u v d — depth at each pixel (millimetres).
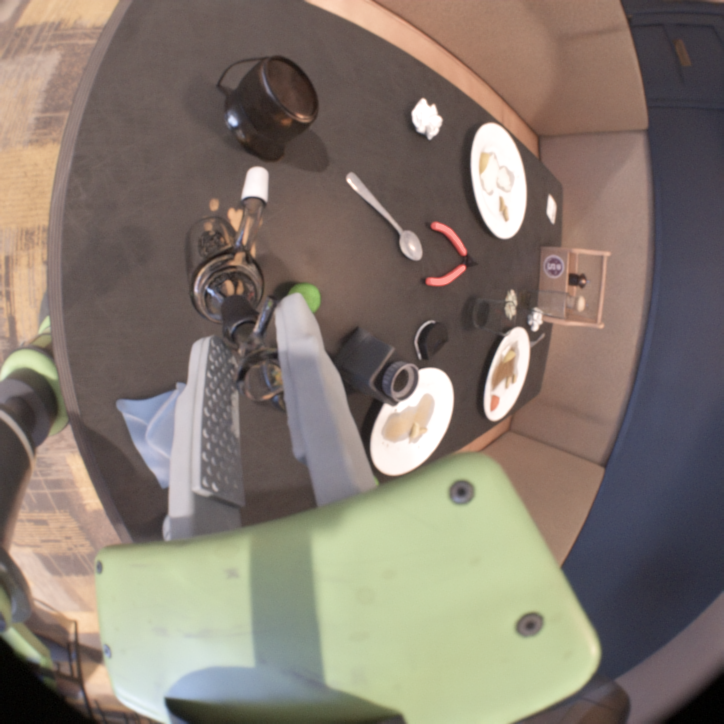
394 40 729
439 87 486
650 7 622
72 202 184
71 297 201
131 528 249
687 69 657
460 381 681
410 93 443
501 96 1140
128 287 245
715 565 508
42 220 495
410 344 542
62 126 454
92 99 163
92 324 221
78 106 167
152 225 252
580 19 488
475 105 568
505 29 667
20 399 190
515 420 1738
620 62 600
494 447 1560
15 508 88
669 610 619
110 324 236
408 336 535
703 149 766
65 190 189
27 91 292
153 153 233
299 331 96
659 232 1000
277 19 268
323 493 56
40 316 513
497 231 640
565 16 504
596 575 1185
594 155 1229
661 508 972
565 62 738
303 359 86
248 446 366
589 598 1161
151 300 265
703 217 860
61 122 446
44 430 218
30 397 205
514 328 837
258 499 384
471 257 610
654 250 1063
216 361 106
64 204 192
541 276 912
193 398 86
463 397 705
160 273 268
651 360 1159
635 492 1135
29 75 267
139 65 185
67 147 175
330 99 355
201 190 280
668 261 1062
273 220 345
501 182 659
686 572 665
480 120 587
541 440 1580
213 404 90
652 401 1139
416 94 452
